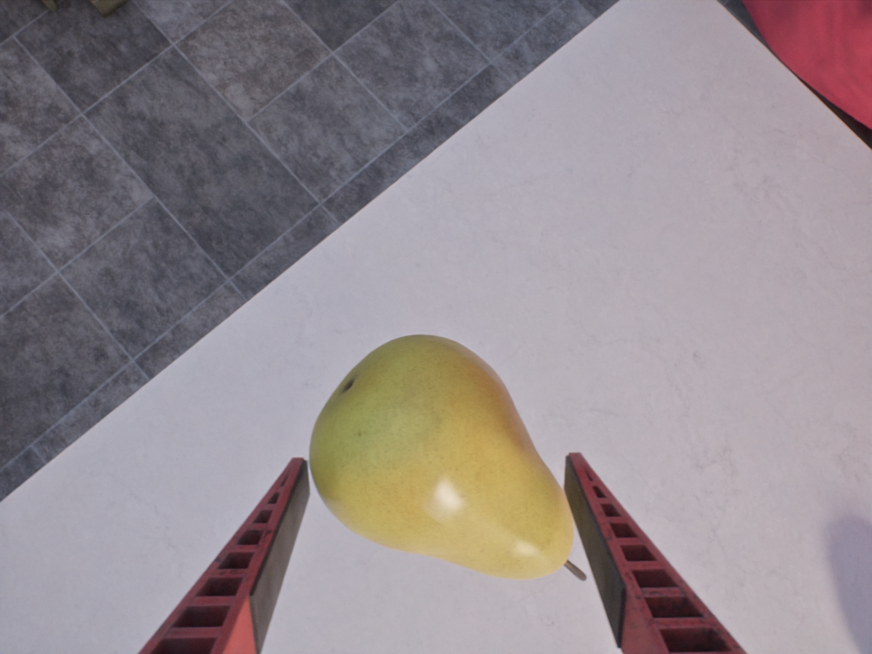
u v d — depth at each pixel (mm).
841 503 495
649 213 533
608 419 502
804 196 538
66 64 1431
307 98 1431
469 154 538
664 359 512
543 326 514
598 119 546
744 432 503
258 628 142
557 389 505
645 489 494
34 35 1441
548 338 512
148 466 488
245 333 507
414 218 527
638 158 541
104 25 1450
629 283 522
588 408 503
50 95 1417
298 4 1470
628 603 138
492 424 179
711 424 504
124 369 1317
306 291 514
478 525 181
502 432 181
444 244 524
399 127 1424
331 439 178
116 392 1309
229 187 1390
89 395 1307
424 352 183
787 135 548
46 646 464
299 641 469
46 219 1368
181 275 1354
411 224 526
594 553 163
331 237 523
